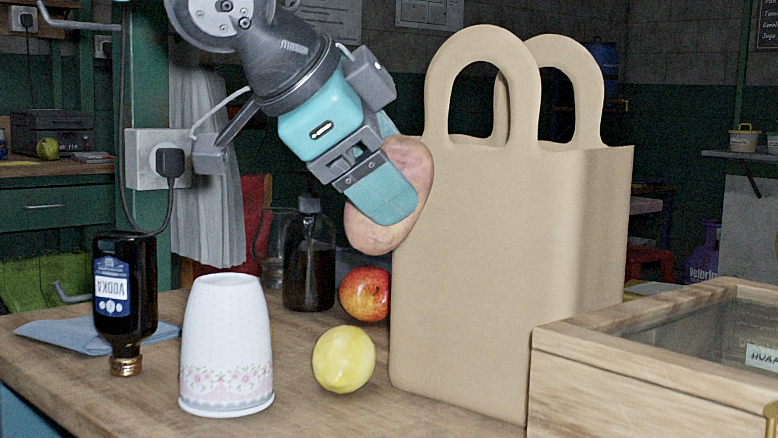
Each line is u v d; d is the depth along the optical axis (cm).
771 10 337.4
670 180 553.8
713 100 527.9
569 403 59.6
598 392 57.7
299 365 87.8
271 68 54.7
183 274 317.0
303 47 55.2
